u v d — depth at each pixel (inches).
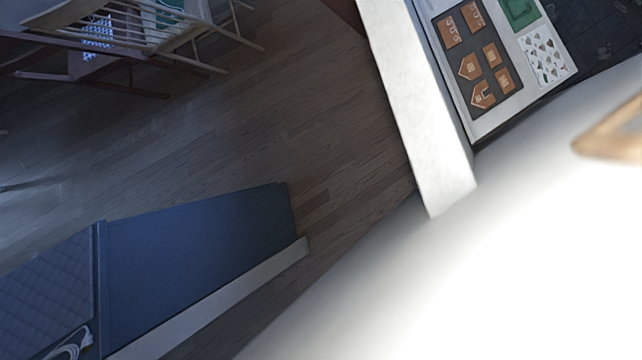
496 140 39.63
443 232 11.21
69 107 70.74
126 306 32.48
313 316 11.86
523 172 12.08
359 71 73.35
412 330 5.64
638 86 13.56
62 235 62.13
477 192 14.30
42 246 61.50
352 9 59.46
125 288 32.99
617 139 6.72
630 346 2.74
